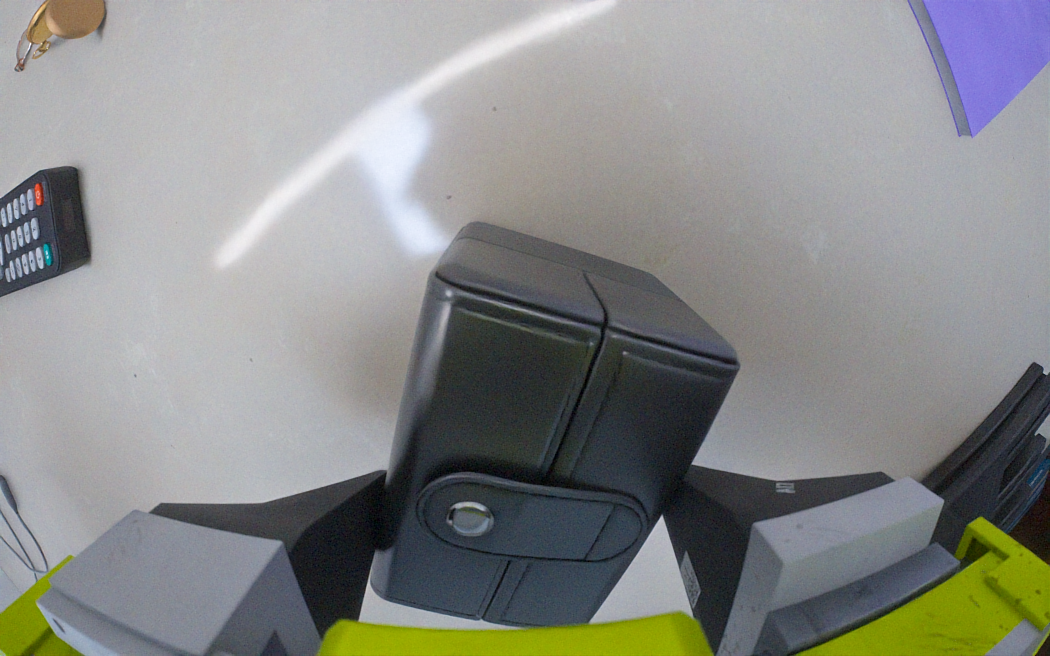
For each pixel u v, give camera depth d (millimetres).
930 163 134
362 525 96
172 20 115
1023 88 106
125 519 57
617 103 132
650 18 123
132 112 125
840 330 157
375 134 134
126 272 146
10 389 167
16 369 162
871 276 150
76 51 111
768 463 176
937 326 158
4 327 153
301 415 165
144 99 124
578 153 137
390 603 202
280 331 154
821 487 69
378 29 123
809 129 133
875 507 55
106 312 151
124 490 185
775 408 167
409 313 153
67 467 184
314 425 167
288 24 120
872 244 146
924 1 101
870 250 146
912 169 135
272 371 159
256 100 128
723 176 139
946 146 131
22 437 179
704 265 148
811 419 170
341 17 121
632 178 139
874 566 50
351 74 128
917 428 176
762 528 58
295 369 159
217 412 166
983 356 165
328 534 77
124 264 144
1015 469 169
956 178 135
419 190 140
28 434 178
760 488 78
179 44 118
